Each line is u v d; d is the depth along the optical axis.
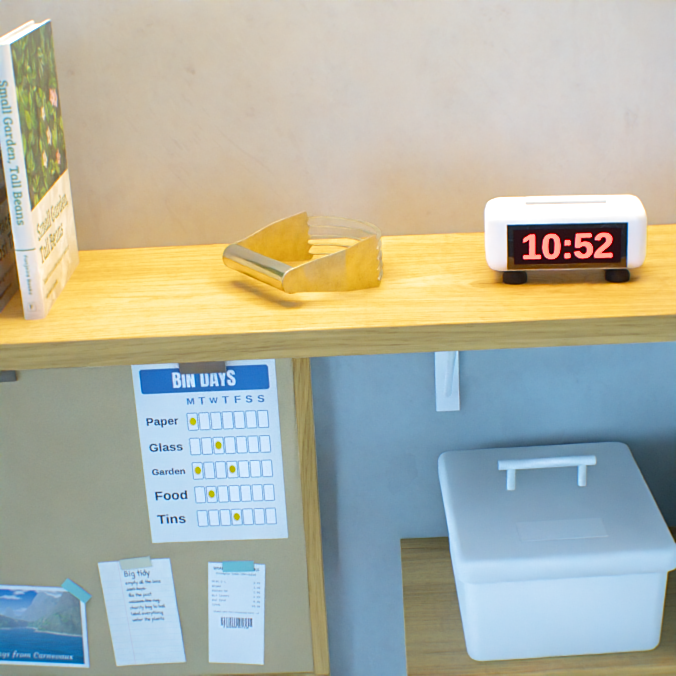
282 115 1.268
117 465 1.392
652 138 1.267
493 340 1.067
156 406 1.367
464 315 1.077
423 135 1.272
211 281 1.199
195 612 1.455
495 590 1.167
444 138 1.272
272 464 1.387
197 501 1.405
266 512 1.408
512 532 1.195
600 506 1.231
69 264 1.237
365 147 1.277
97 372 1.355
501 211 1.124
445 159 1.280
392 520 1.422
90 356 1.079
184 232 1.312
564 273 1.166
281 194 1.296
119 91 1.262
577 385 1.361
